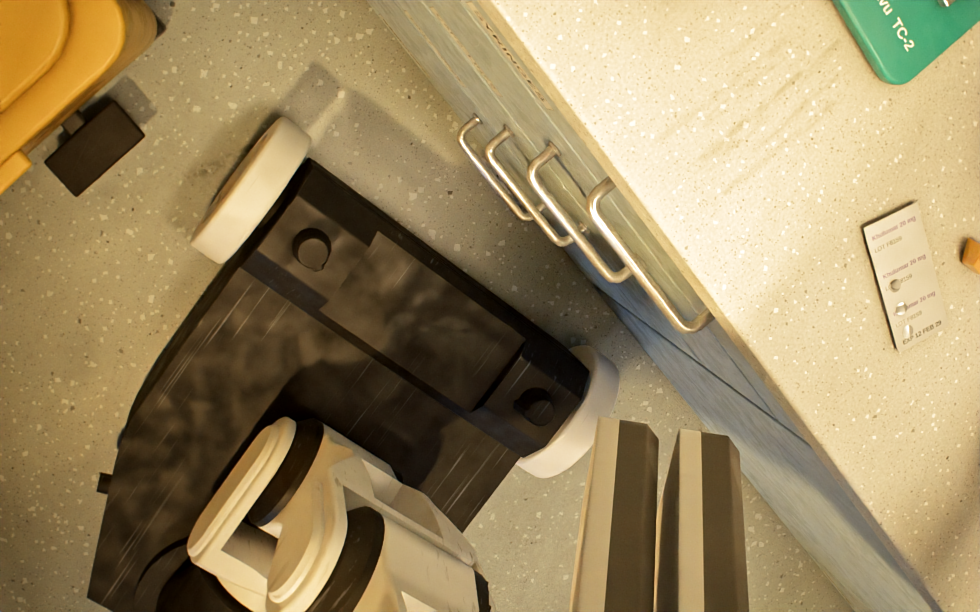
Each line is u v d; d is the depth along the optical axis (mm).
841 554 1328
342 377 1326
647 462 143
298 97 1378
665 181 634
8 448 1343
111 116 1240
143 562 1287
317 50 1371
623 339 1644
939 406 755
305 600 843
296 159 1237
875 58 648
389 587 820
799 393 707
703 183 643
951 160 705
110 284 1346
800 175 666
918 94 683
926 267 713
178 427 1263
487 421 1385
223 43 1324
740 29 626
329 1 1360
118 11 751
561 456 1442
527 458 1461
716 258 659
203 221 1287
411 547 904
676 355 1252
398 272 1297
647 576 126
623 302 1313
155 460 1262
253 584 1173
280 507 1154
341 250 1244
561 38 589
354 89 1402
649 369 1673
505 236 1533
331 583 850
